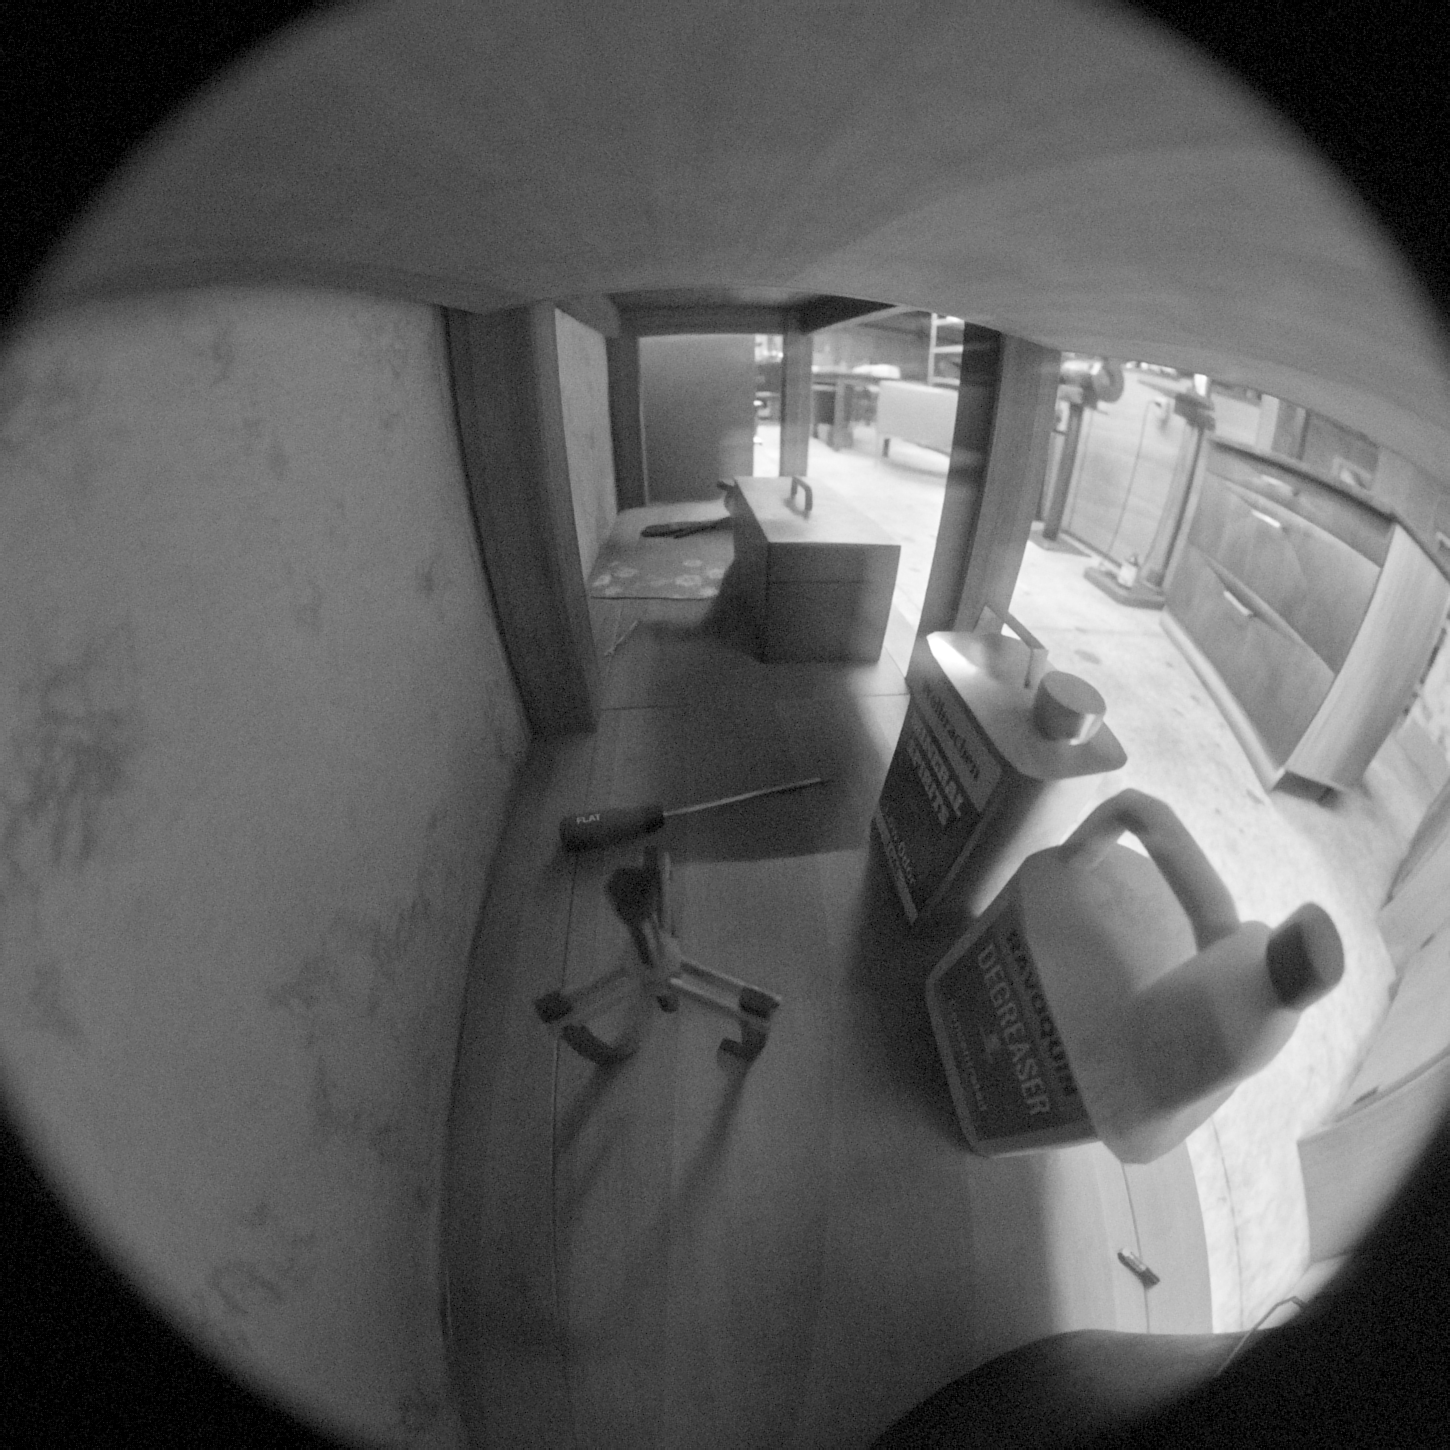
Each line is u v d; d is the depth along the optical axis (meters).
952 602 0.549
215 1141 0.061
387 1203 0.144
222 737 0.142
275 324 0.118
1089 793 0.266
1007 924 0.240
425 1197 0.181
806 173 0.096
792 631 0.706
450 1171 0.214
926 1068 0.296
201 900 0.113
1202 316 0.091
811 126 0.063
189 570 0.114
